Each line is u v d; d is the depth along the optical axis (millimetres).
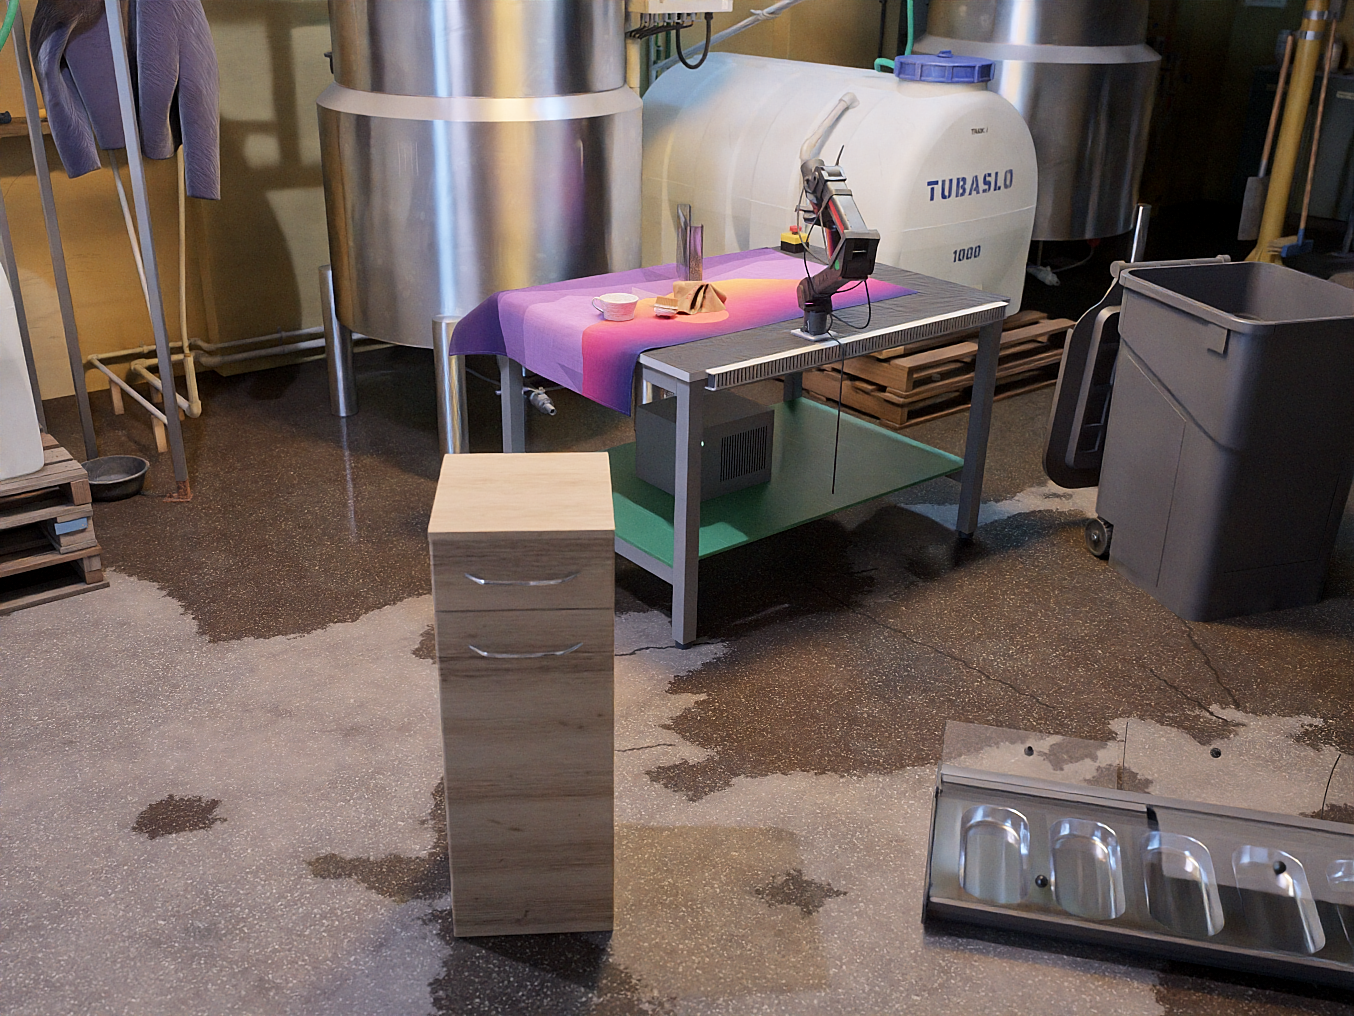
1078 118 5633
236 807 2800
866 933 2492
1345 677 3401
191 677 3273
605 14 4198
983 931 2505
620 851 2696
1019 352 5479
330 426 4909
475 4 3937
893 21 7087
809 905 2560
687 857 2684
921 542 4094
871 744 3072
